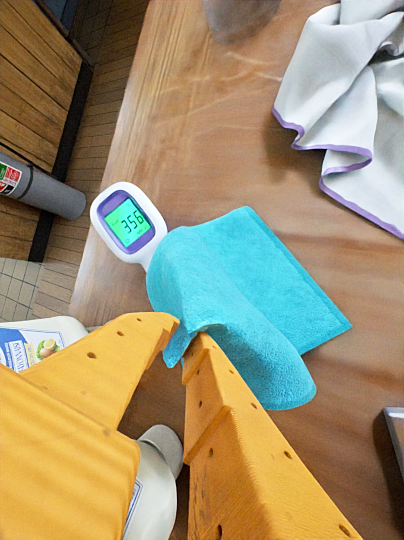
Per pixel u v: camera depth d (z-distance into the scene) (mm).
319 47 144
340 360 146
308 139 171
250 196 190
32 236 1427
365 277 148
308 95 160
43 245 1504
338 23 164
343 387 144
